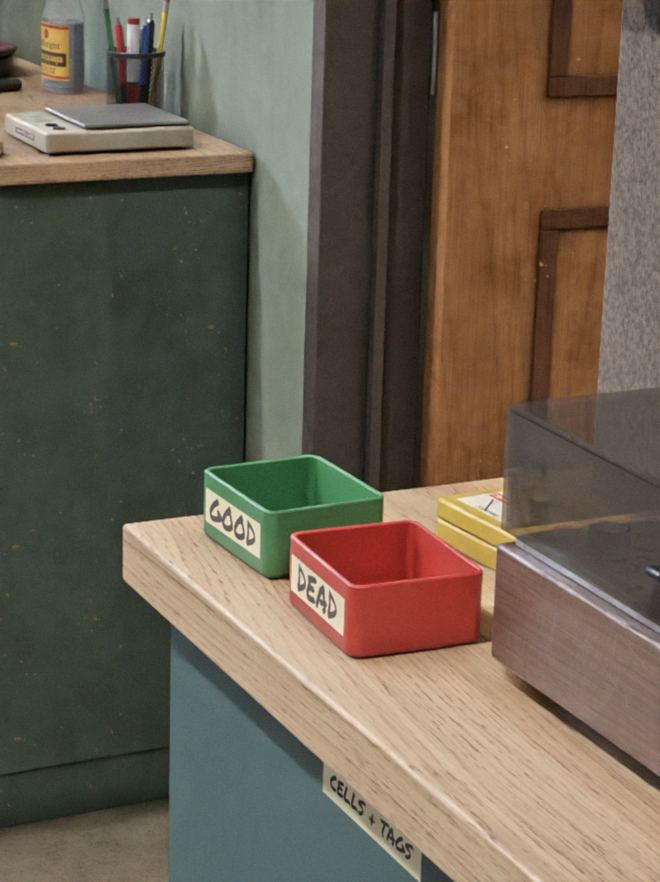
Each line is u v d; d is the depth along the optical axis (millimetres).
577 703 1188
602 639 1159
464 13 2702
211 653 1390
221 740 1450
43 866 2954
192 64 3091
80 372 2918
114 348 2930
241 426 3042
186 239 2932
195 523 1517
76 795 3091
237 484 1499
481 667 1292
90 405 2937
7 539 2938
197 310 2967
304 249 2825
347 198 2758
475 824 1103
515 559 1232
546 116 2785
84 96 3345
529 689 1263
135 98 3088
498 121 2760
